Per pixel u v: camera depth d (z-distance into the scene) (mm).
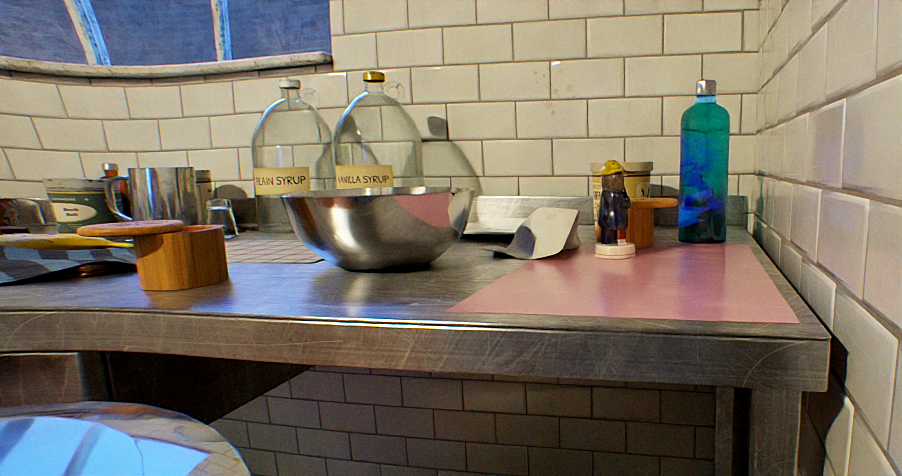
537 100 1157
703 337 427
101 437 102
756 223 1050
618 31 1105
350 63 1209
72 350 546
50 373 550
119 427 107
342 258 648
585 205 1161
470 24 1153
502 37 1146
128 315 517
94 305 527
